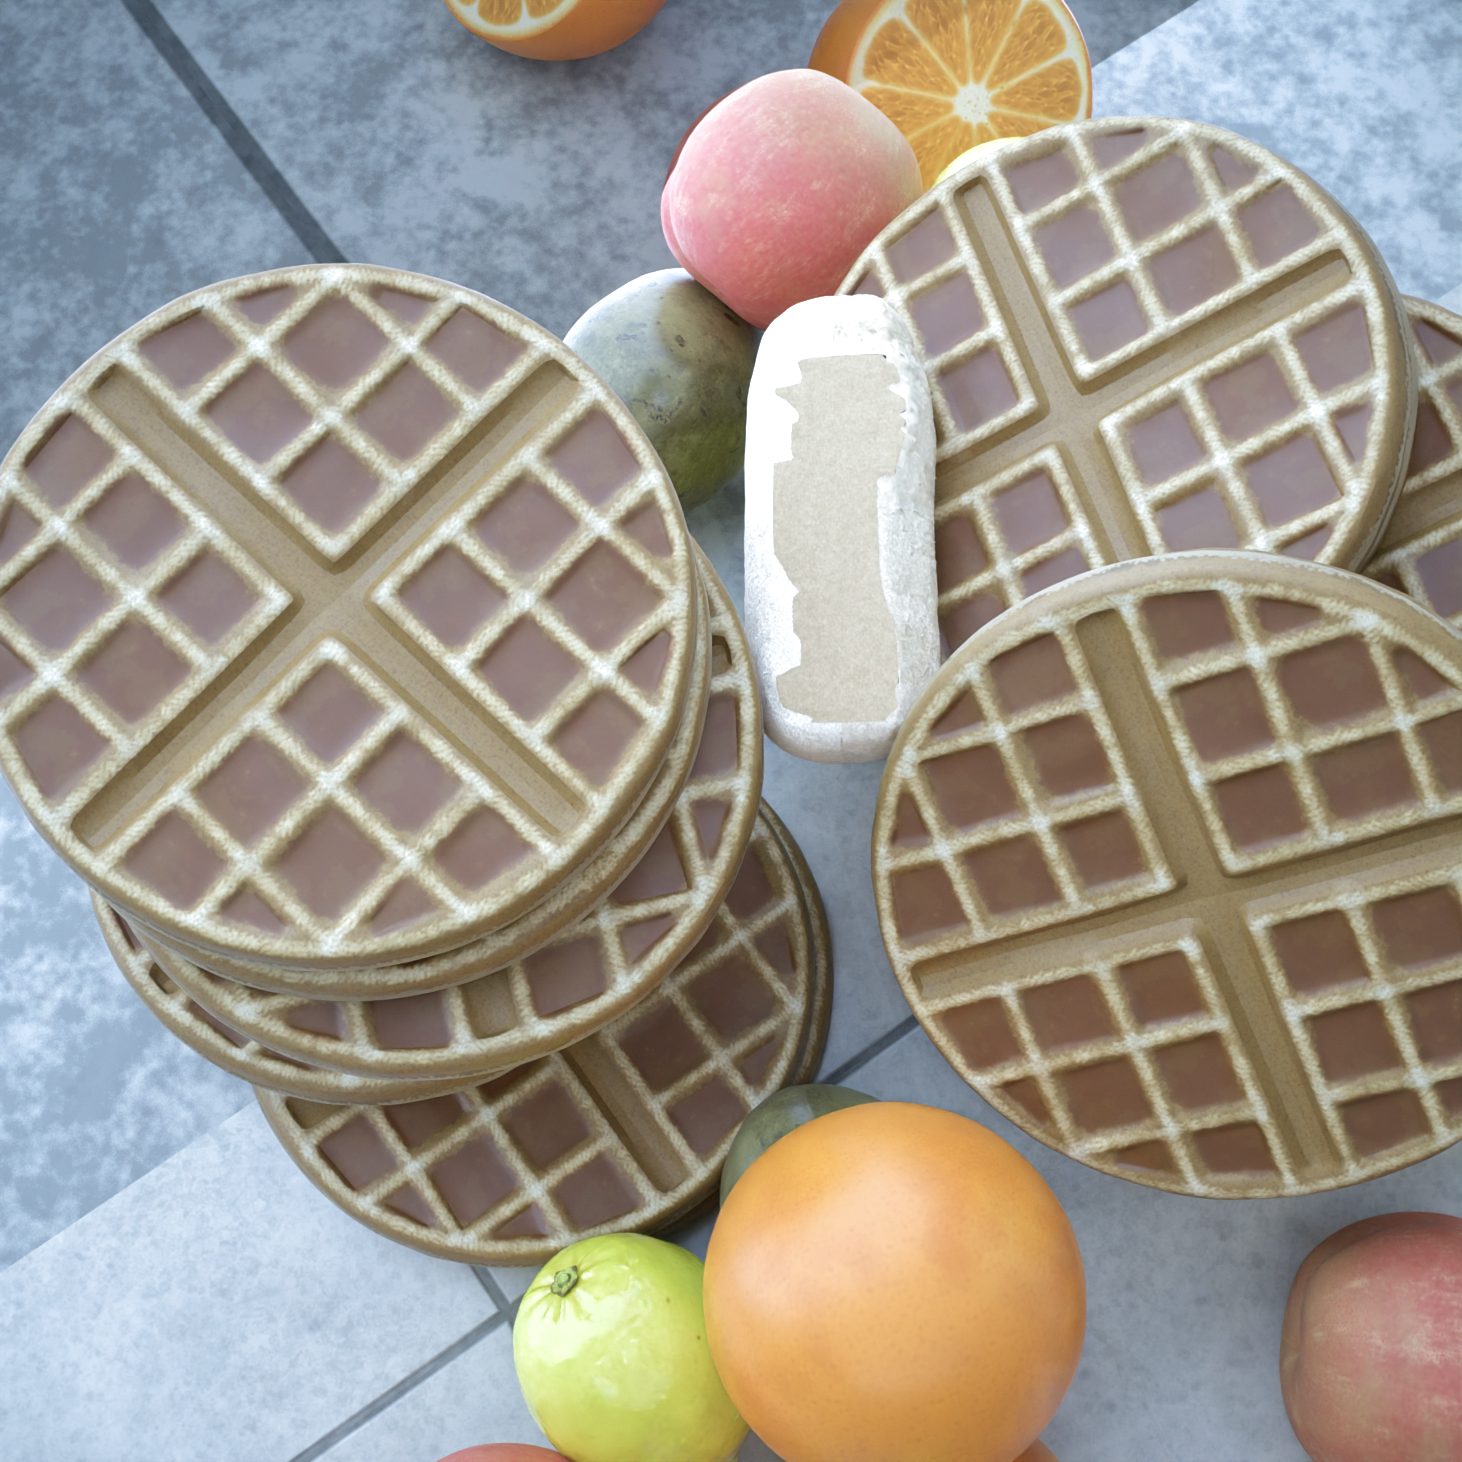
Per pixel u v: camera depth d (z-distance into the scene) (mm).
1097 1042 541
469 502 508
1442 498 554
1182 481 548
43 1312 631
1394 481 529
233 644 497
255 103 780
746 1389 516
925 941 546
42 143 776
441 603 504
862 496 560
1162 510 551
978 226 597
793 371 570
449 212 762
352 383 513
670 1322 559
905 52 686
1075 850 524
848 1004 658
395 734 495
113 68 787
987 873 535
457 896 487
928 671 554
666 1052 618
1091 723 509
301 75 784
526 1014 519
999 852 531
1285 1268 628
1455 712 481
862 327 571
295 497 507
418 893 487
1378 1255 562
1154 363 562
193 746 495
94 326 749
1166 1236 632
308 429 509
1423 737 486
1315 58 777
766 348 578
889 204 634
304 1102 617
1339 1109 527
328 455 510
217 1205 641
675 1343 557
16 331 748
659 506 510
